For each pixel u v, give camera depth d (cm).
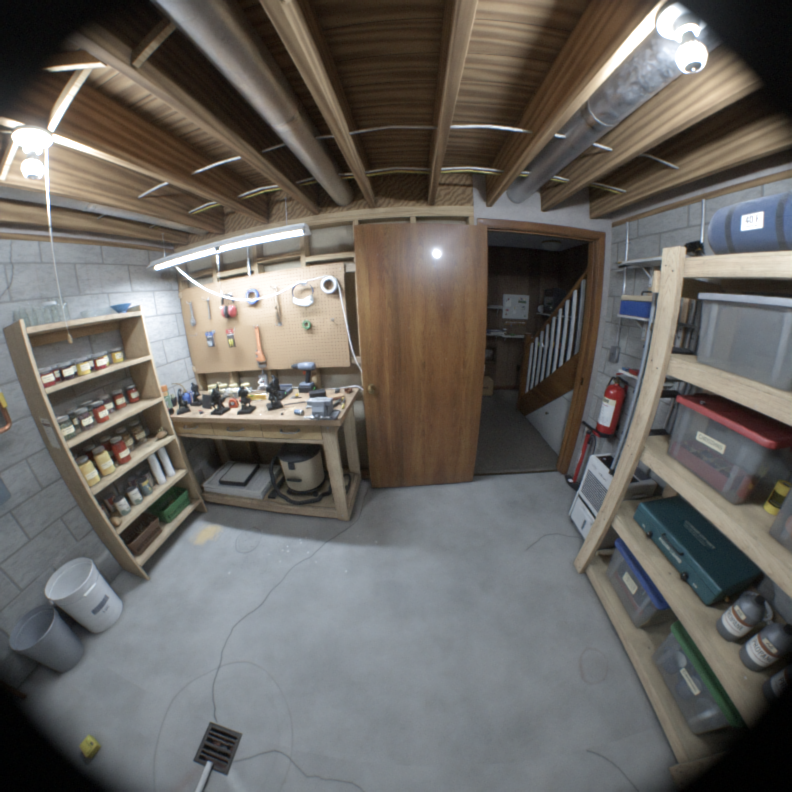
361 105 80.5
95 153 46.6
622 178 106.8
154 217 118.3
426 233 156.3
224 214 164.3
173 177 80.1
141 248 143.4
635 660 71.5
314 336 192.4
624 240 137.5
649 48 27.3
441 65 53.6
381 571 147.1
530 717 66.1
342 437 237.4
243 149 74.7
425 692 82.1
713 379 60.5
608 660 78.8
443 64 50.6
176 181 82.3
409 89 71.6
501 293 399.8
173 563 137.8
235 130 67.5
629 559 96.5
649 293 122.4
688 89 33.8
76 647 66.5
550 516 177.1
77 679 56.7
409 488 223.8
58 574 80.2
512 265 381.8
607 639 88.1
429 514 193.1
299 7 29.4
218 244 133.2
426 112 86.1
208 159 97.0
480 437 301.2
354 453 224.7
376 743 63.2
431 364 187.9
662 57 26.7
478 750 58.1
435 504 203.2
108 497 119.2
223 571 139.0
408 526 182.6
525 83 62.2
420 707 76.2
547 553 146.8
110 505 119.1
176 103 42.2
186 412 168.7
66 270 93.3
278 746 58.9
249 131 75.1
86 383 114.1
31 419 80.7
